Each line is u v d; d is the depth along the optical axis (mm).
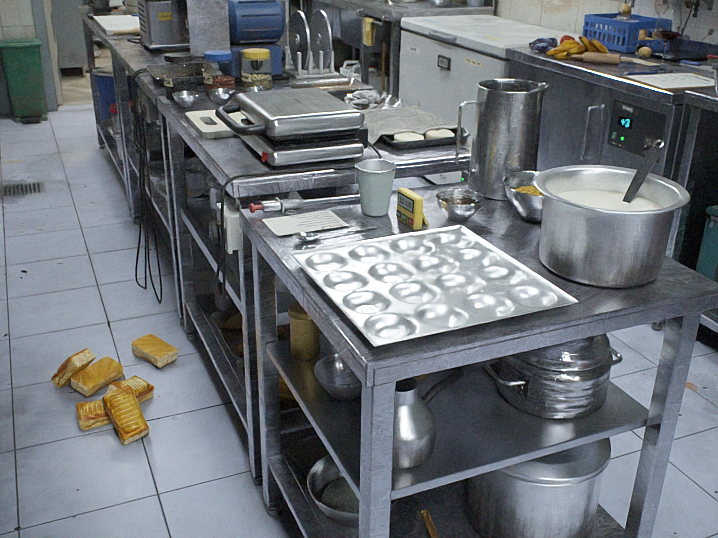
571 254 1322
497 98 1646
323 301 1266
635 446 2230
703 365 2641
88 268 3264
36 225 3694
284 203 1632
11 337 2731
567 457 1514
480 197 1617
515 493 1523
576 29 3994
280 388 2095
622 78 2797
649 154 1433
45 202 3982
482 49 3617
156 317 2884
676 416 1464
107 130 4674
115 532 1888
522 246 1491
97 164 4587
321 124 1720
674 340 1395
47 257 3359
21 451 2160
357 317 1187
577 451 1530
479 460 1375
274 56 2632
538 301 1278
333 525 1657
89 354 2403
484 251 1432
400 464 1335
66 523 1912
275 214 1625
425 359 1133
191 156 3371
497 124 1665
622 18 3399
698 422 2341
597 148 2984
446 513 1696
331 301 1267
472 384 1597
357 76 5141
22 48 5261
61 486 2034
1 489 2020
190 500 1994
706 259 2710
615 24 3309
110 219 3781
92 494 2009
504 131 1666
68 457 2142
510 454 1392
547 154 3278
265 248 1495
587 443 1554
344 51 6491
